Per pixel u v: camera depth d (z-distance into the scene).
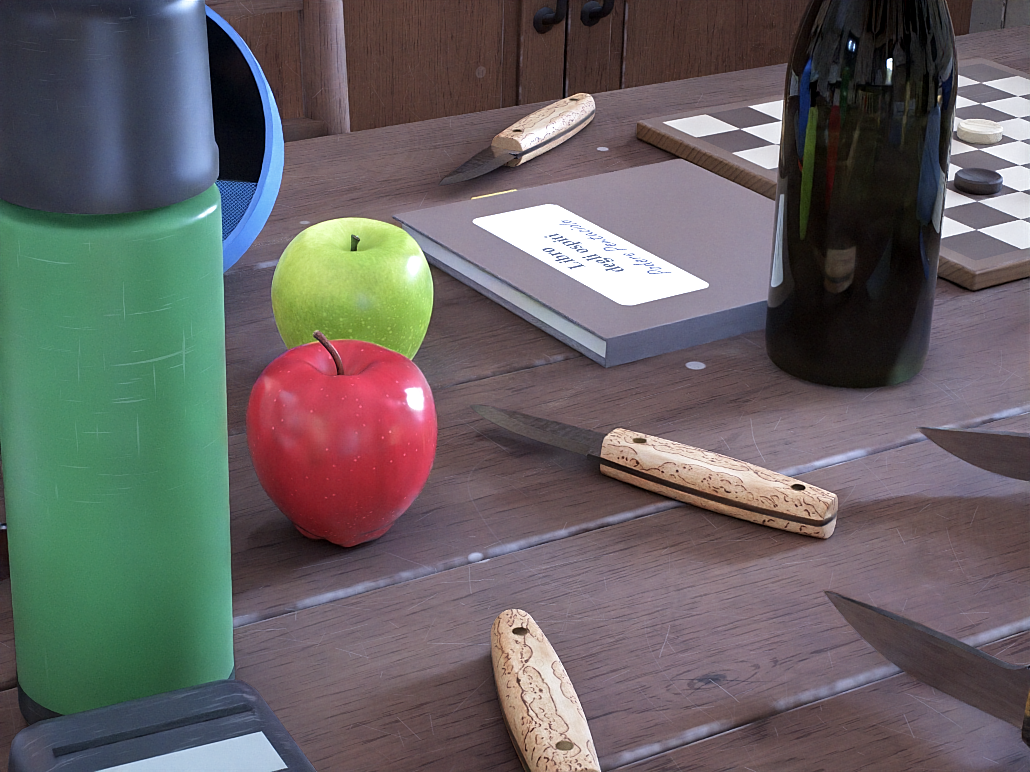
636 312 1.119
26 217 0.707
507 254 1.188
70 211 0.695
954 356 1.118
